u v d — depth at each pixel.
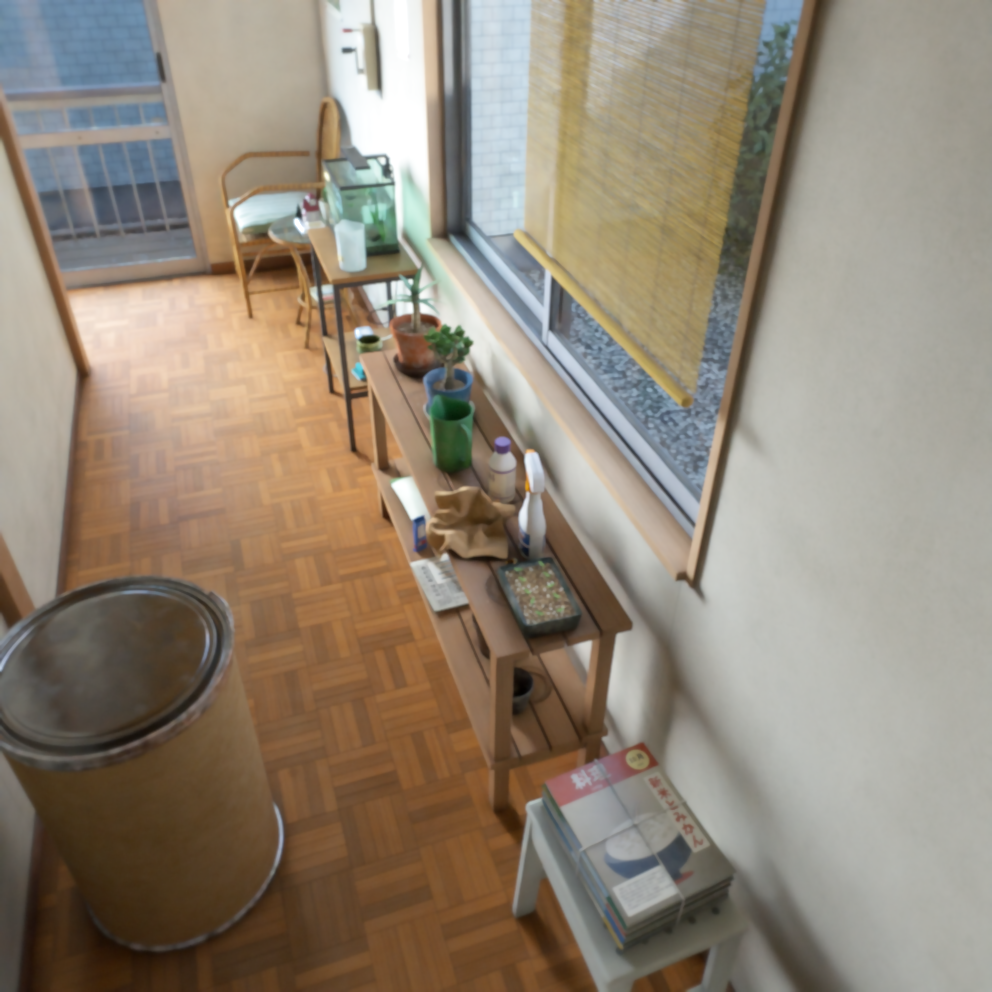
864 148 0.902
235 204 3.673
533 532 1.757
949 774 0.960
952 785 0.959
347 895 1.811
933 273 0.847
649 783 1.500
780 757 1.299
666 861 1.385
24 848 1.797
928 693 0.967
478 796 2.005
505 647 1.609
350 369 3.101
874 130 0.884
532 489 1.691
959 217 0.806
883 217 0.896
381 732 2.145
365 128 3.375
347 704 2.214
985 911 0.948
